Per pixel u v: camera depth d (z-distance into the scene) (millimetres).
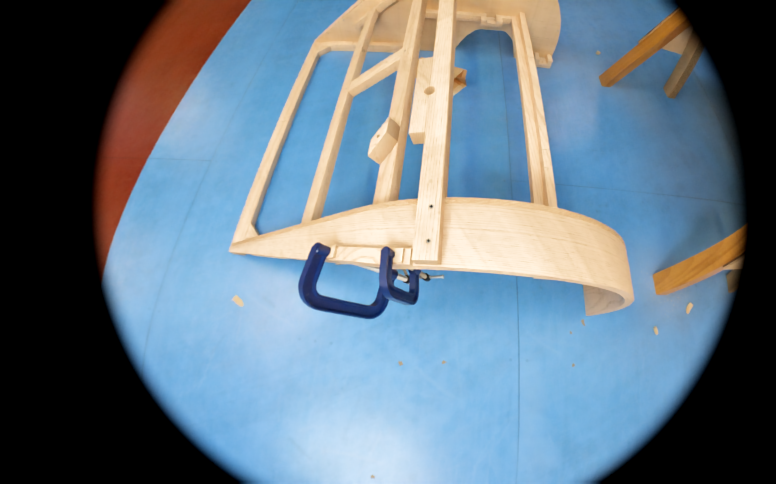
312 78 1311
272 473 663
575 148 1132
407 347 822
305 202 1028
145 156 1131
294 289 894
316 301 508
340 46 1373
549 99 1250
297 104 1217
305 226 657
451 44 623
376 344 826
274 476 659
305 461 685
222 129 1184
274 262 931
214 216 1004
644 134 1172
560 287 895
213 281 900
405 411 748
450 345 824
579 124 1188
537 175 824
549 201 763
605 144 1144
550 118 1201
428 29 1287
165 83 1343
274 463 677
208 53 1434
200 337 821
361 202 1027
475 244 440
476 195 1039
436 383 780
